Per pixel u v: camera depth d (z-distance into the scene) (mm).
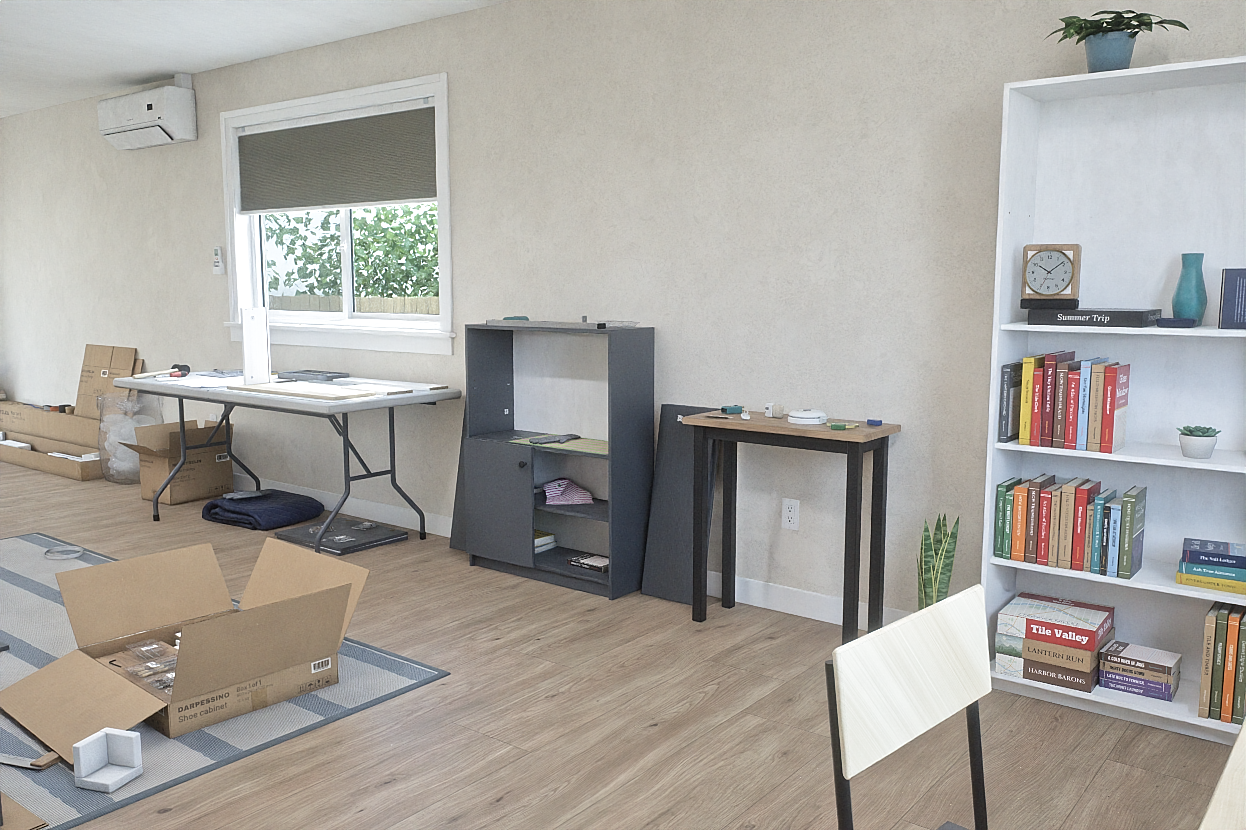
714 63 3840
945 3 3294
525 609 3924
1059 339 3161
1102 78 2753
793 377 3771
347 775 2615
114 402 6185
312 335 5519
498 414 4563
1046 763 2676
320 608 3036
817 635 3635
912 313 3467
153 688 3009
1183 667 3041
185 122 5960
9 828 2338
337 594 3059
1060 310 2897
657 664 3364
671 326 4084
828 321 3661
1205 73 2687
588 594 4109
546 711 3000
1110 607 3118
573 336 4379
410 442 5137
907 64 3390
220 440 5924
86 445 6995
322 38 5119
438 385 4829
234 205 5870
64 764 2664
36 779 2585
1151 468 3039
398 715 2974
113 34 5030
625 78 4097
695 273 3988
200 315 6216
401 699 3087
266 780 2589
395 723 2920
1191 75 2714
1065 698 3033
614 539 4012
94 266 6976
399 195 5053
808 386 3737
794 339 3752
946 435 3438
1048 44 3117
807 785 2561
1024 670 3041
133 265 6650
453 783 2573
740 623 3762
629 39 4066
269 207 5718
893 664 1308
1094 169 3051
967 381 3376
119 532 5120
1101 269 3067
